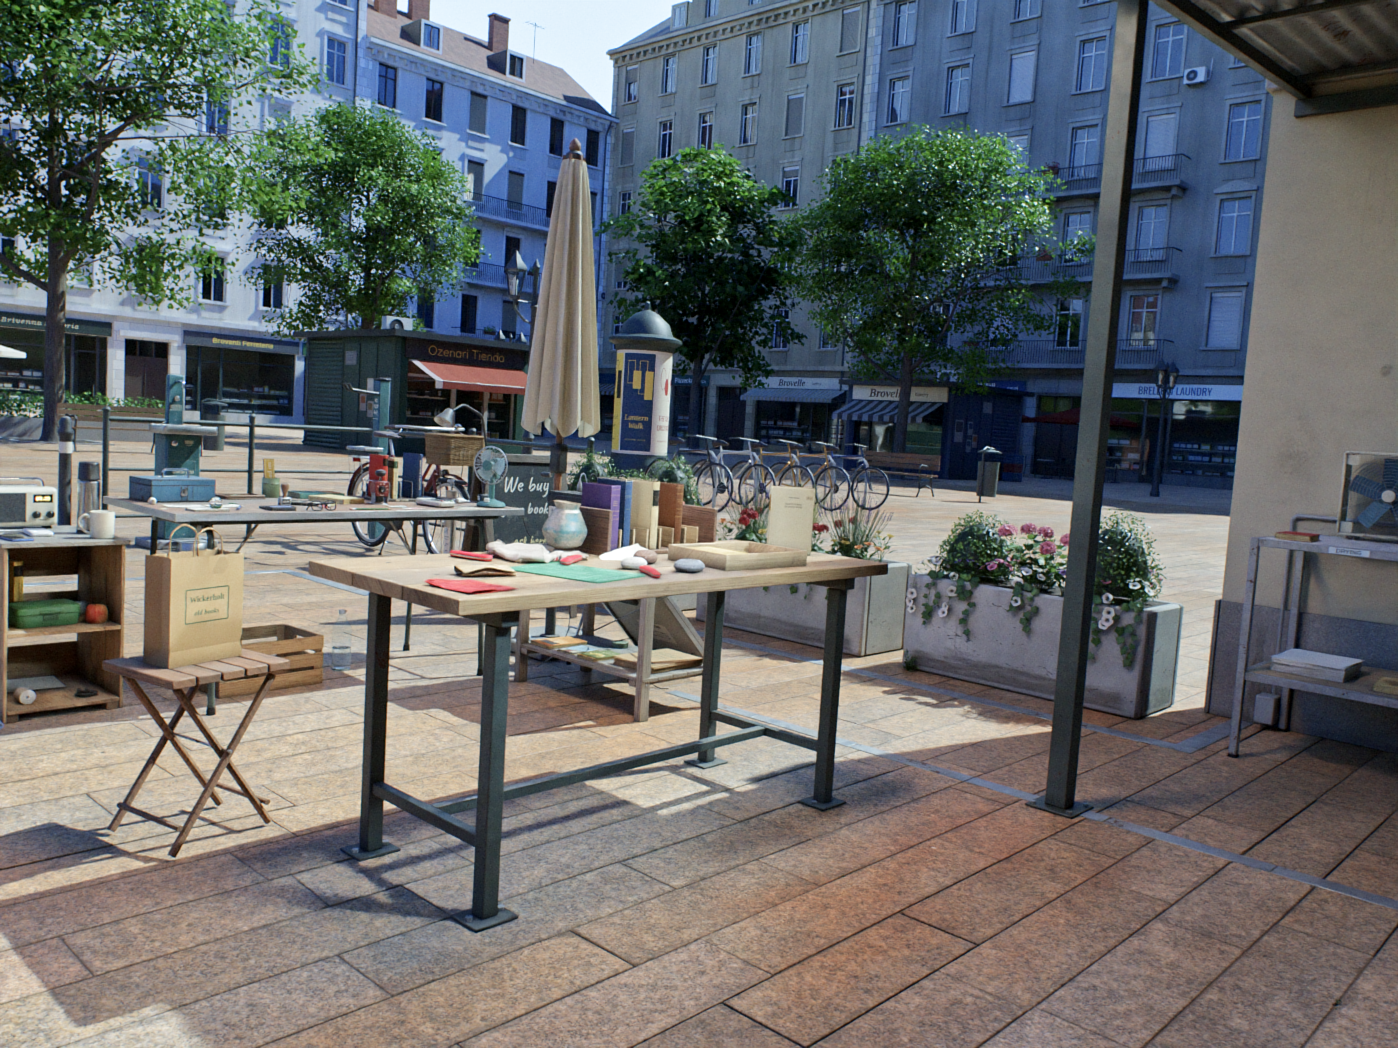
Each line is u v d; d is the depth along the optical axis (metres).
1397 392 4.471
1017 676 5.140
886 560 6.109
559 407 5.234
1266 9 3.806
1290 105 4.722
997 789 3.686
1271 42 4.160
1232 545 4.916
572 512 3.125
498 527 6.135
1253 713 4.849
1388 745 4.498
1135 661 4.759
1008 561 5.512
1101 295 3.388
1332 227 4.621
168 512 3.824
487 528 6.080
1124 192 3.351
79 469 4.000
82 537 3.928
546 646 4.680
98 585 4.111
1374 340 4.523
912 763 3.924
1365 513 4.407
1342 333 4.602
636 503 3.341
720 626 3.736
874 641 5.835
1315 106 4.620
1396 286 4.466
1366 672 4.380
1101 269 3.386
